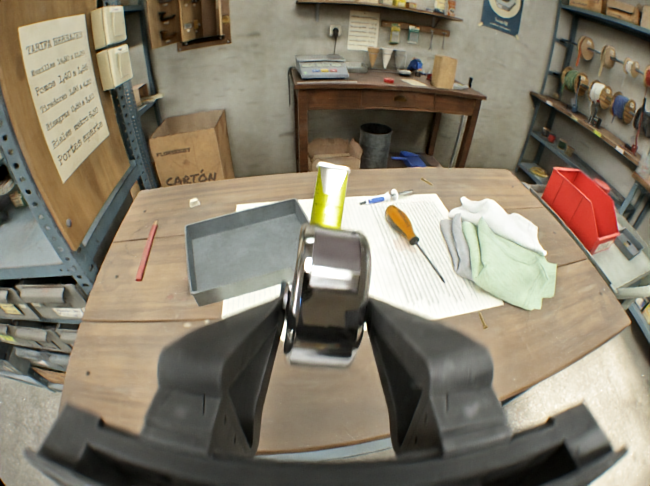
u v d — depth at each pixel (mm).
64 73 304
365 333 370
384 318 105
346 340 114
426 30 1672
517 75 1956
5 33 140
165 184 1787
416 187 632
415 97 1545
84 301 453
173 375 64
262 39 1612
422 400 69
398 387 99
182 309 383
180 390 64
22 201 515
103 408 253
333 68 1478
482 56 1838
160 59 1533
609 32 1211
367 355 346
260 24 1537
